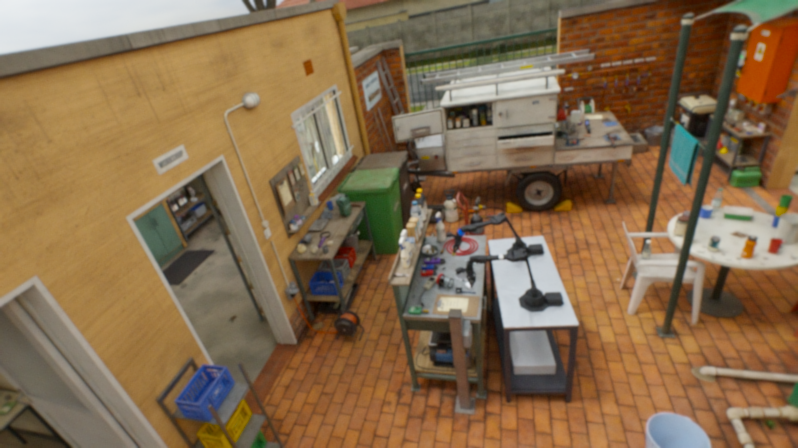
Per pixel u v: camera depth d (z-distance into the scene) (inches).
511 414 120.94
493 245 141.52
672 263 128.54
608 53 247.55
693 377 119.93
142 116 97.26
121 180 91.73
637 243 178.12
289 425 132.44
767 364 118.97
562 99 268.08
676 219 140.02
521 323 108.01
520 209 220.07
